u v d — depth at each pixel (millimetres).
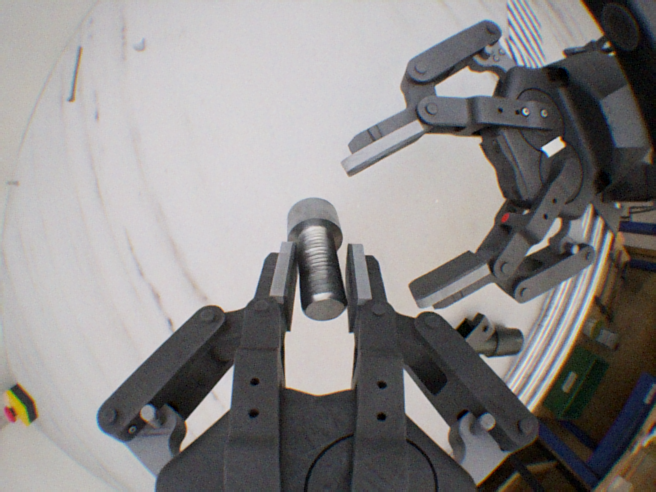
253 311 88
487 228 286
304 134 260
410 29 251
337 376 293
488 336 266
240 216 265
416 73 93
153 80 237
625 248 1068
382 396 60
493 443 54
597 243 285
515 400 59
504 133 94
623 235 1181
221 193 261
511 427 52
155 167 251
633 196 214
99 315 264
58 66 210
